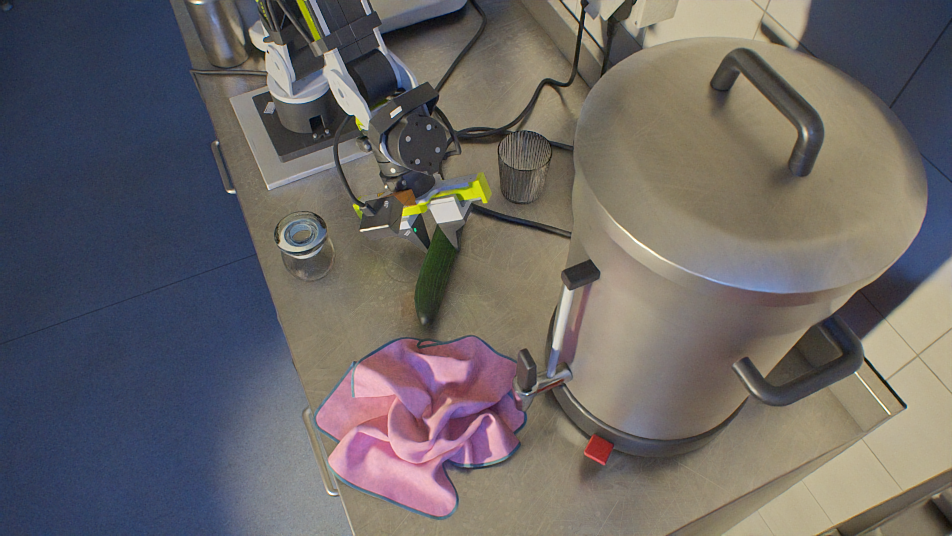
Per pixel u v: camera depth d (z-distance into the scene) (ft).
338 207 3.204
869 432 2.637
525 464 2.538
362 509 2.452
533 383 2.214
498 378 2.682
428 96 2.452
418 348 2.781
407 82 2.528
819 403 2.665
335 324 2.864
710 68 1.692
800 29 2.294
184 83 7.862
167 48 8.197
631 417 2.234
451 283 2.972
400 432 2.454
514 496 2.475
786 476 2.590
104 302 6.269
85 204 6.896
